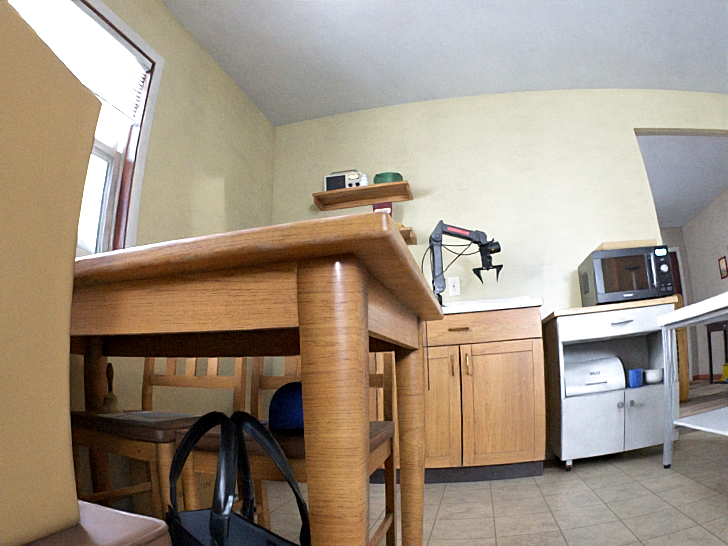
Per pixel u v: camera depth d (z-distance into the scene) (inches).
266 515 49.01
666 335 66.06
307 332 19.45
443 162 113.72
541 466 78.67
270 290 20.55
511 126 109.98
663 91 97.42
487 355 84.01
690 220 205.41
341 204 118.85
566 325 81.64
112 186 67.93
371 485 86.65
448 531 54.95
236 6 79.91
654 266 77.62
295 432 38.15
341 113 125.29
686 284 213.13
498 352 83.23
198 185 89.67
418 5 81.31
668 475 56.75
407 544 37.62
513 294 102.43
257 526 27.29
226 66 100.34
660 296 76.60
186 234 84.62
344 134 123.75
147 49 71.46
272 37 91.18
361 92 114.88
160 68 75.77
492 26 85.96
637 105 99.64
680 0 61.88
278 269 20.63
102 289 23.82
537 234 103.18
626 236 95.85
